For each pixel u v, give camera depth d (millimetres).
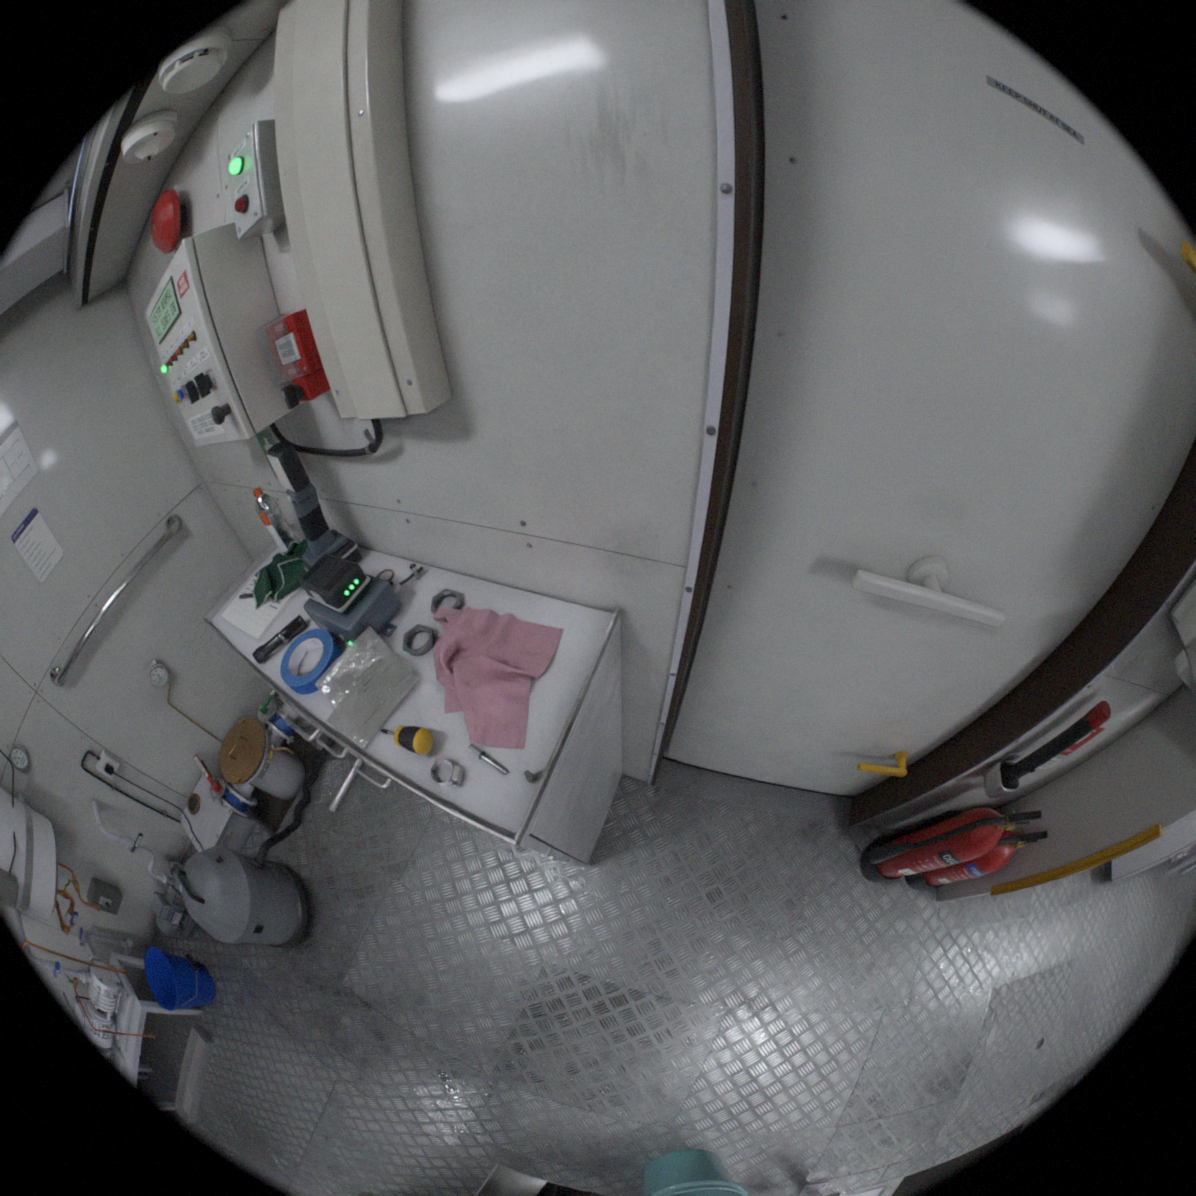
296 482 521
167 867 669
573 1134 325
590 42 90
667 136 158
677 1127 334
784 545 515
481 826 365
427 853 1059
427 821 1142
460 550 628
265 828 1031
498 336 338
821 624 591
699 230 215
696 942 846
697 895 958
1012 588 380
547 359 344
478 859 1059
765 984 706
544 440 418
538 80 126
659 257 242
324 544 636
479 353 358
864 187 173
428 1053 522
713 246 222
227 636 582
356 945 773
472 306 318
